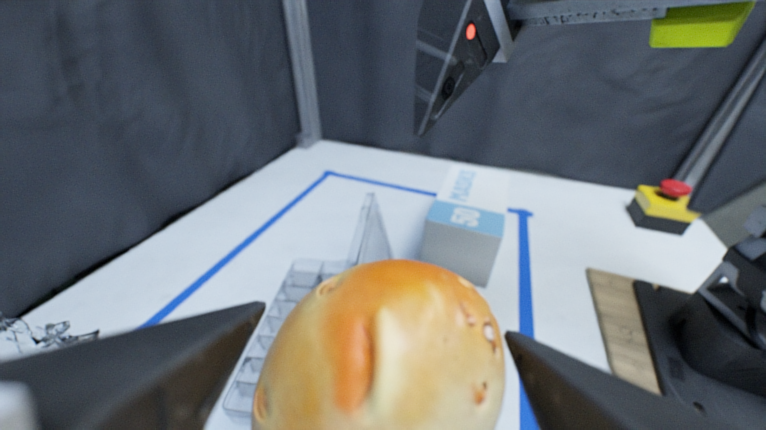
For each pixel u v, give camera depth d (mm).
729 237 1379
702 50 488
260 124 695
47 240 394
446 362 67
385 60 693
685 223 491
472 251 386
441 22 122
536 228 525
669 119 552
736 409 271
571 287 414
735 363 275
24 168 358
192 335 61
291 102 790
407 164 740
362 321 73
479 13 119
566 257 464
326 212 566
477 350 71
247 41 615
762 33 459
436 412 64
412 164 740
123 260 457
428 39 126
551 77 595
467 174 493
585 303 391
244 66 619
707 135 526
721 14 96
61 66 364
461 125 713
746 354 266
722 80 504
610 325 353
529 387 76
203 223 536
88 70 394
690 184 554
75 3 369
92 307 385
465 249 389
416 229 522
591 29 535
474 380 68
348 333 71
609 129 593
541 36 561
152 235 777
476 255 387
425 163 745
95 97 406
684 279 426
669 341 327
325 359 71
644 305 366
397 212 566
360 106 794
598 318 369
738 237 1365
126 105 445
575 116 613
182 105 517
